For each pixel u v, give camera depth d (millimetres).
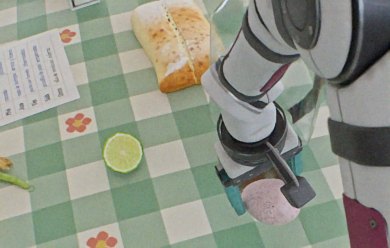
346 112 219
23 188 787
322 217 808
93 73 920
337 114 228
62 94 889
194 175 827
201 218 791
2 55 931
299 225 798
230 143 547
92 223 771
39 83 899
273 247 777
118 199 795
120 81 914
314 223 802
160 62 892
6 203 775
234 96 455
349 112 216
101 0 1026
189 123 877
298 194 534
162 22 927
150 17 936
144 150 843
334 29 188
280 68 352
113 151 796
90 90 899
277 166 541
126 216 782
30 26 977
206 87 459
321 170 851
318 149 871
